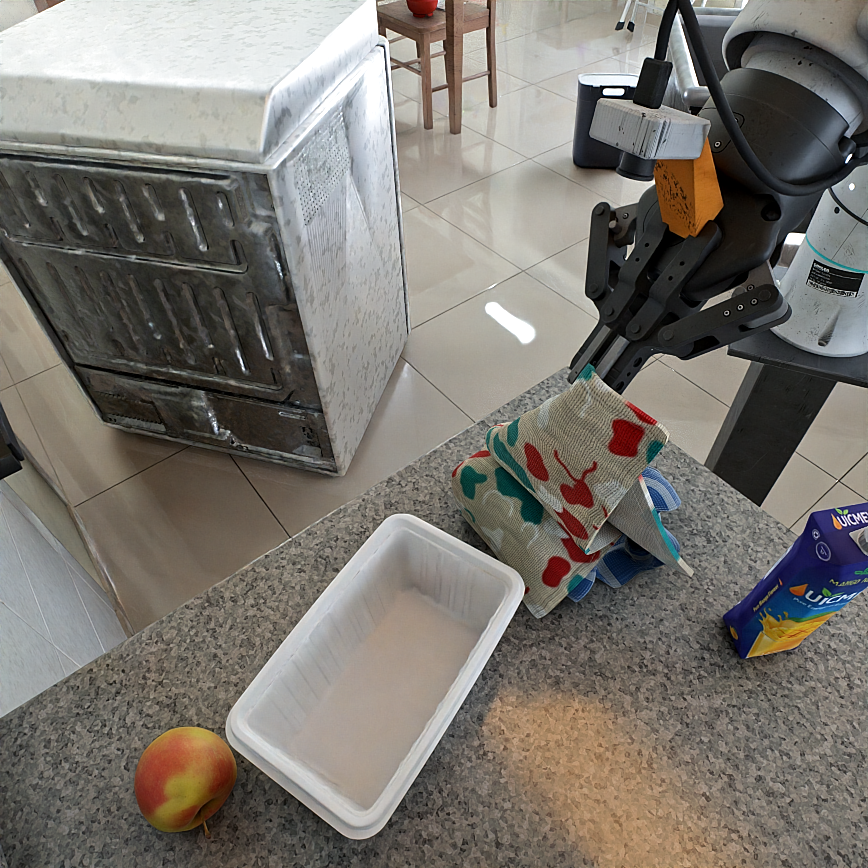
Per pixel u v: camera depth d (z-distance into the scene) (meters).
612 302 0.350
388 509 0.563
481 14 2.850
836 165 0.299
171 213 1.168
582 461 0.375
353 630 0.465
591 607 0.497
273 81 1.027
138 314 1.411
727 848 0.388
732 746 0.427
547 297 2.190
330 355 1.419
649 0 3.913
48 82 1.092
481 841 0.396
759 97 0.290
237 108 1.017
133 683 0.468
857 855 0.382
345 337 1.487
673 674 0.460
